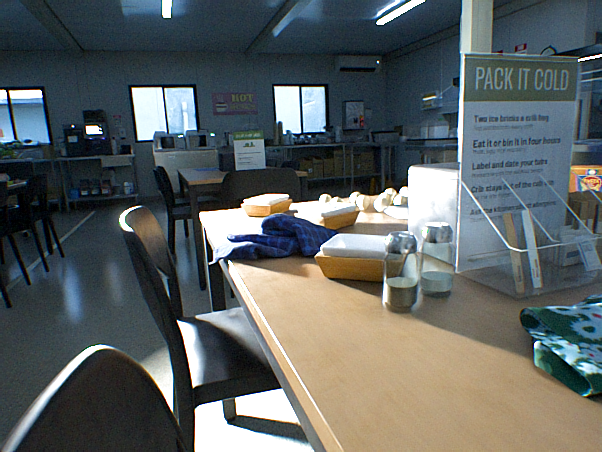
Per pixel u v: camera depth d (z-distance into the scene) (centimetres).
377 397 30.9
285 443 126.4
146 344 196.1
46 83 666.5
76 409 24.7
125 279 298.3
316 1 503.5
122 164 667.4
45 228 377.9
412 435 26.7
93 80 688.4
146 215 105.5
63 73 671.8
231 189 239.4
